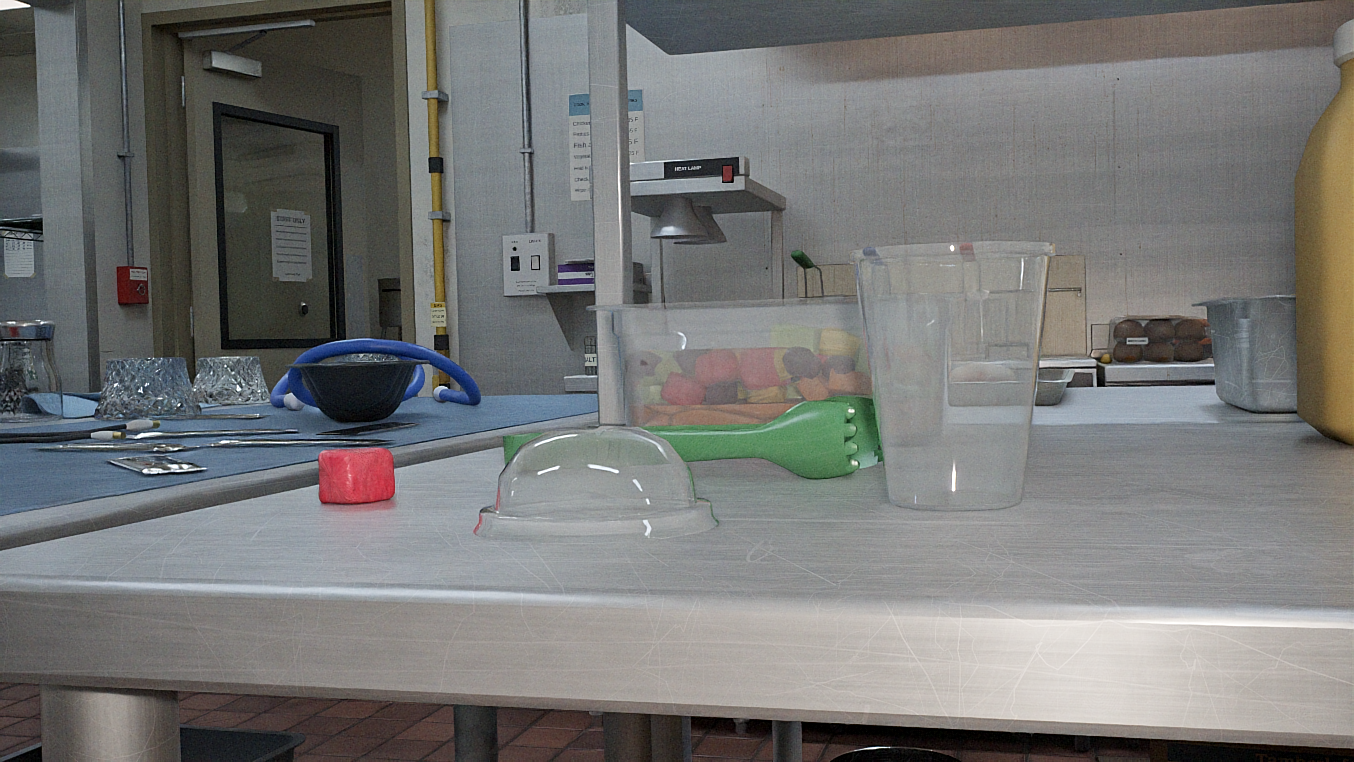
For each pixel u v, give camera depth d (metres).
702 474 0.754
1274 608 0.357
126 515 0.677
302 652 0.430
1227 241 3.780
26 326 1.592
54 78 4.371
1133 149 3.837
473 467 0.837
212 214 4.877
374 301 6.273
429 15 4.315
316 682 0.429
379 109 6.353
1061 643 0.368
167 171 4.733
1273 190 3.744
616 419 1.235
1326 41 3.696
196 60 4.817
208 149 4.863
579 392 3.386
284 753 1.904
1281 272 3.746
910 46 3.991
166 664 0.444
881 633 0.381
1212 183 3.785
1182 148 3.803
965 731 3.312
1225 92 3.768
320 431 1.242
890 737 3.273
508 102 4.330
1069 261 3.673
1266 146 3.745
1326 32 3.695
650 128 4.209
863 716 0.384
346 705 3.700
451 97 4.382
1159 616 0.362
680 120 4.183
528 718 3.523
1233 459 0.761
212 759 2.018
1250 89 3.751
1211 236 3.791
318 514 0.613
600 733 3.371
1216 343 1.320
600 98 1.228
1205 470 0.706
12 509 0.654
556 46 4.281
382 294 5.979
